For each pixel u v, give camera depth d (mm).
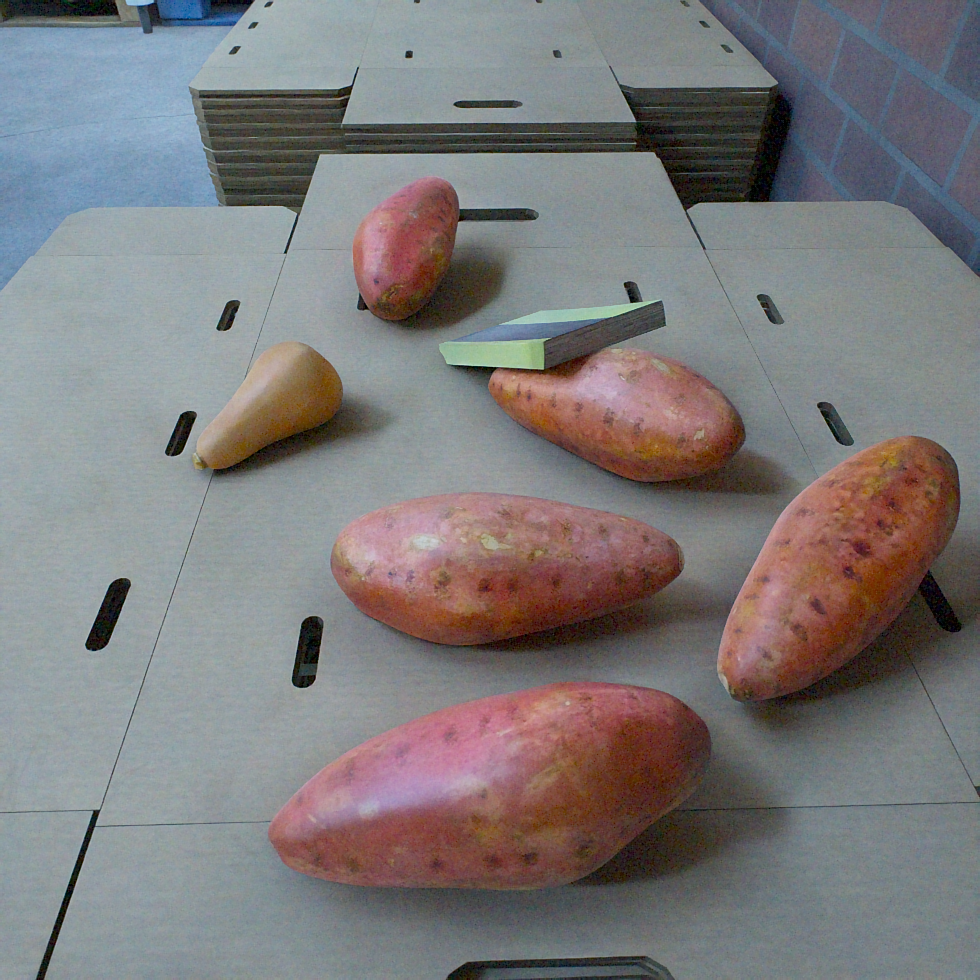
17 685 420
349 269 761
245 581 474
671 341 670
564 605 402
